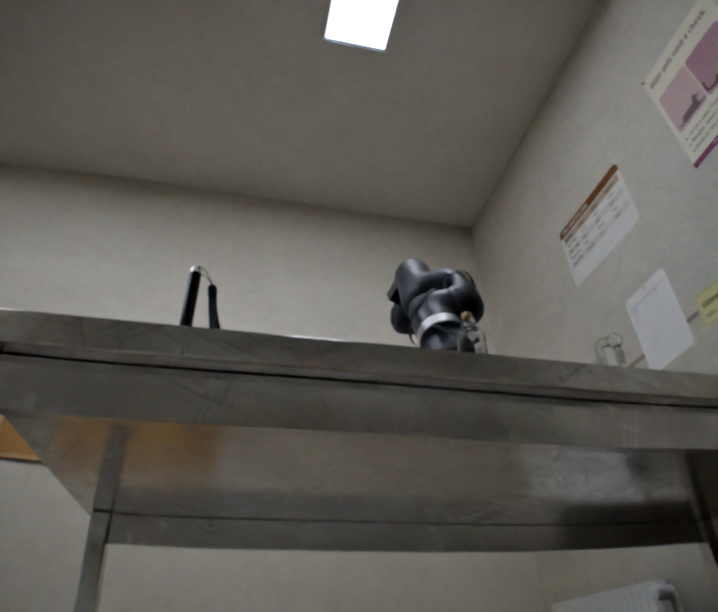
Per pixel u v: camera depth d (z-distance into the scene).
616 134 1.999
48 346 0.506
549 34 2.301
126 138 2.711
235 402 0.539
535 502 1.062
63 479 0.868
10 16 2.136
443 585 2.101
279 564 2.013
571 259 2.222
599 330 1.996
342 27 2.201
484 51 2.371
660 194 1.738
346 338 2.657
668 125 1.715
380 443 0.753
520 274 2.642
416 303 0.851
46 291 2.431
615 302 1.921
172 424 0.519
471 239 3.277
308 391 0.564
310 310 2.704
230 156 2.828
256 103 2.567
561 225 2.325
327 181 2.988
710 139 1.525
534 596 2.150
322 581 2.013
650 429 0.638
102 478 0.861
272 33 2.279
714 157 1.508
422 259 3.088
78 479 0.867
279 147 2.787
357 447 0.765
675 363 1.605
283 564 2.016
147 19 2.193
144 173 2.910
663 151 1.735
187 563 1.943
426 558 2.147
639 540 1.281
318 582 2.008
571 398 0.637
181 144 2.756
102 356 0.523
